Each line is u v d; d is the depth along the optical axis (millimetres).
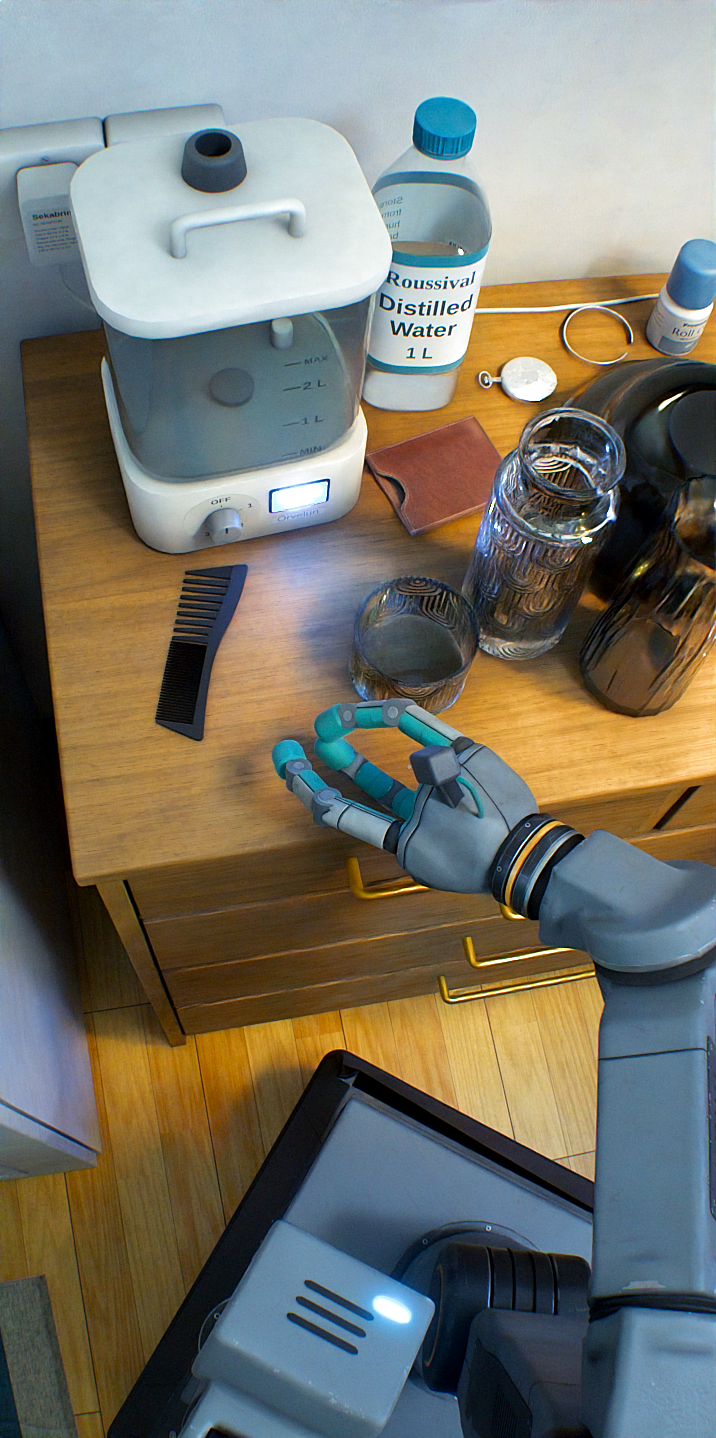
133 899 992
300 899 1033
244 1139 1590
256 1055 1632
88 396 978
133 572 919
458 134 747
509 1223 1115
